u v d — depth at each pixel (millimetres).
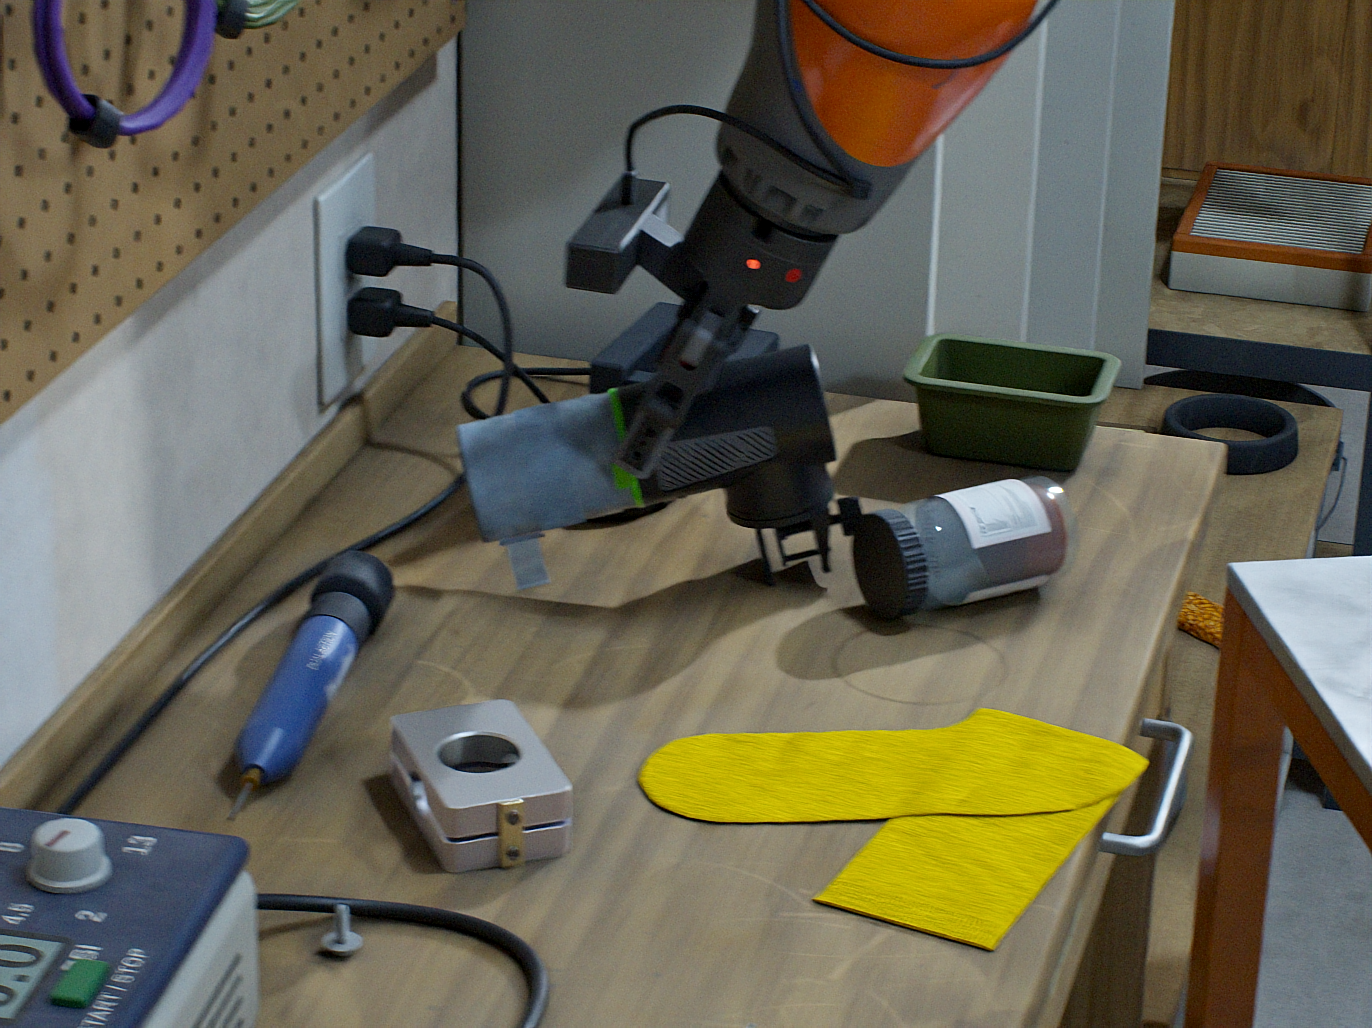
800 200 1864
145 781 1790
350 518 2082
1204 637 2961
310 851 1730
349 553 1940
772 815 1768
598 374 2161
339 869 1715
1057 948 1694
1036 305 3062
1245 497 3234
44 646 1778
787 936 1669
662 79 2254
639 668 1916
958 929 1673
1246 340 3451
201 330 1926
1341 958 3365
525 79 2279
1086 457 2188
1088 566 2046
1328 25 4795
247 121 1891
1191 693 2879
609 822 1763
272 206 2005
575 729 1851
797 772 1808
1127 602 2004
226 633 1929
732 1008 1611
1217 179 3718
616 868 1722
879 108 1828
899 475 2157
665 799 1780
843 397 2266
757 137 1850
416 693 1883
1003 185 2624
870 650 1942
